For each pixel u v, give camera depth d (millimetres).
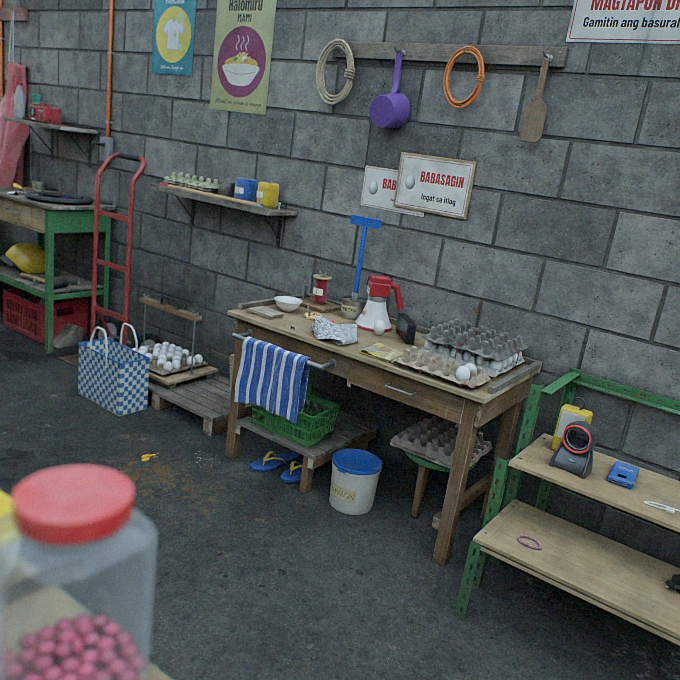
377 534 2275
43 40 3773
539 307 2314
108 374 2906
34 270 3795
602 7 2043
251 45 2883
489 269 2400
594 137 2118
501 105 2279
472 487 2362
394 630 1825
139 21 3280
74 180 3812
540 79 2137
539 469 1906
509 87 2252
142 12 3257
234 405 2603
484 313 2439
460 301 2489
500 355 2113
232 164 3064
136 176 3199
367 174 2639
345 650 1727
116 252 3689
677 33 1936
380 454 2826
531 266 2306
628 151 2066
